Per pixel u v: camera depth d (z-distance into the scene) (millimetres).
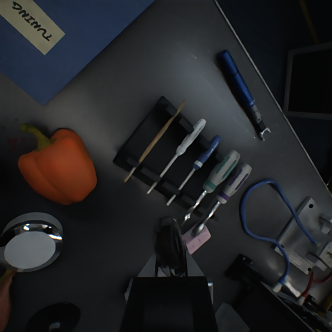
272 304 533
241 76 358
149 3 268
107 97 292
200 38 324
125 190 348
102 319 410
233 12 1240
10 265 269
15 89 245
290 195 569
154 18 287
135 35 283
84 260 354
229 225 493
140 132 322
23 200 285
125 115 310
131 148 324
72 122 282
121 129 314
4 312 288
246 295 589
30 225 267
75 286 361
